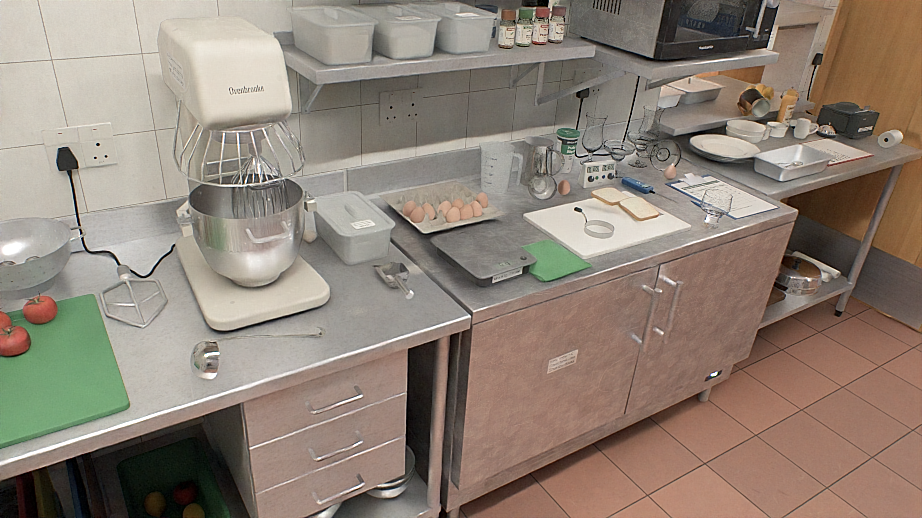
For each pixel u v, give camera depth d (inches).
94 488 63.88
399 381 64.86
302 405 59.59
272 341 59.76
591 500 91.10
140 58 66.83
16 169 65.37
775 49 132.48
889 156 113.02
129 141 69.75
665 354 89.59
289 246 61.03
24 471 47.37
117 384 53.03
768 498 93.11
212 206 64.83
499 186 92.69
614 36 83.16
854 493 94.75
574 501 90.80
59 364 54.70
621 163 103.02
